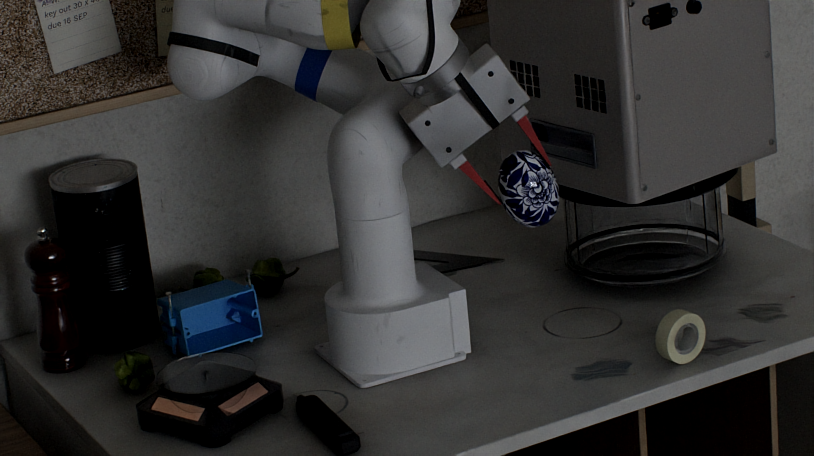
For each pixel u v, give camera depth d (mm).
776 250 2502
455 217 2714
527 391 2197
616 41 2239
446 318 2266
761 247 2516
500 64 2187
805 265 2450
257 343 2385
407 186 2682
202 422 2137
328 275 2563
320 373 2290
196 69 2241
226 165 2551
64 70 2404
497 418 2143
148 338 2416
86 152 2460
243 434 2164
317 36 2167
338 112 2358
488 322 2379
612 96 2269
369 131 2197
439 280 2309
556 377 2223
